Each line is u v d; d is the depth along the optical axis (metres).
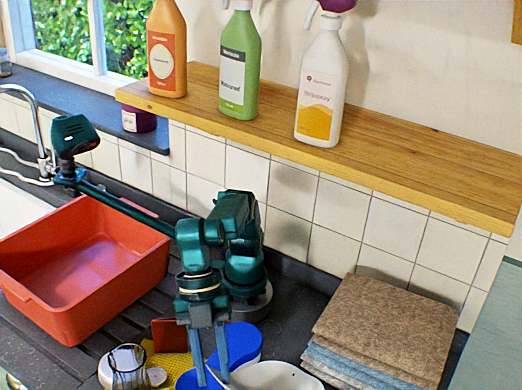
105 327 1.167
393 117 1.011
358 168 0.822
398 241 1.138
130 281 1.177
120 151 1.529
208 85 1.089
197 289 0.736
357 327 1.003
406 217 1.100
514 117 0.893
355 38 0.991
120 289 1.156
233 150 1.282
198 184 1.408
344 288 1.105
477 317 1.115
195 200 1.443
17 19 1.849
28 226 1.226
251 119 0.951
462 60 0.900
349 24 0.985
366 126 0.964
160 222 1.179
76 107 1.594
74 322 1.060
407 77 0.970
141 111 1.433
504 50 0.853
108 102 1.641
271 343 1.164
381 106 1.026
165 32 0.946
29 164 1.715
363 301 1.066
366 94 1.032
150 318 1.203
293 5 1.030
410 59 0.951
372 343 0.969
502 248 1.008
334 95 0.820
